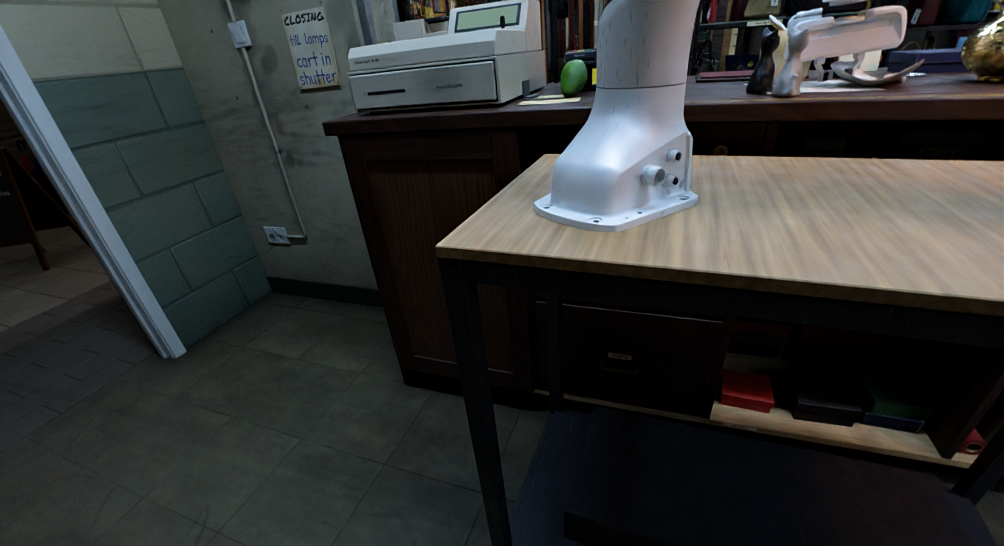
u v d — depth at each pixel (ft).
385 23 4.682
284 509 3.661
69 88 4.455
